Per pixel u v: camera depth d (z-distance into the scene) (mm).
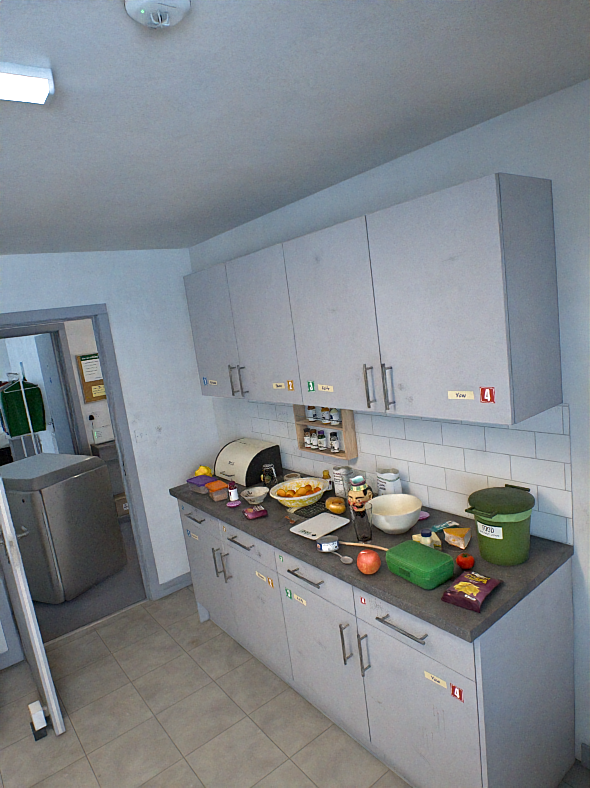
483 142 1692
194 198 2191
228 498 2677
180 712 2404
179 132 1434
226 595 2723
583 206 1489
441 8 973
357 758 2025
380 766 1974
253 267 2350
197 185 1998
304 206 2471
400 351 1749
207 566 2851
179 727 2311
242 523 2316
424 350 1666
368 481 2500
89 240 2767
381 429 2354
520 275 1455
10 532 2175
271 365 2397
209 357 2879
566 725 1791
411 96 1392
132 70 1058
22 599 2216
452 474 2078
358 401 1970
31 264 2908
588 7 1024
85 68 1022
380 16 977
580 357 1588
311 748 2104
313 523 2168
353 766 1991
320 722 2237
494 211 1377
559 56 1243
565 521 1728
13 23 842
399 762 1795
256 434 3267
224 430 3629
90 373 4998
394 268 1695
